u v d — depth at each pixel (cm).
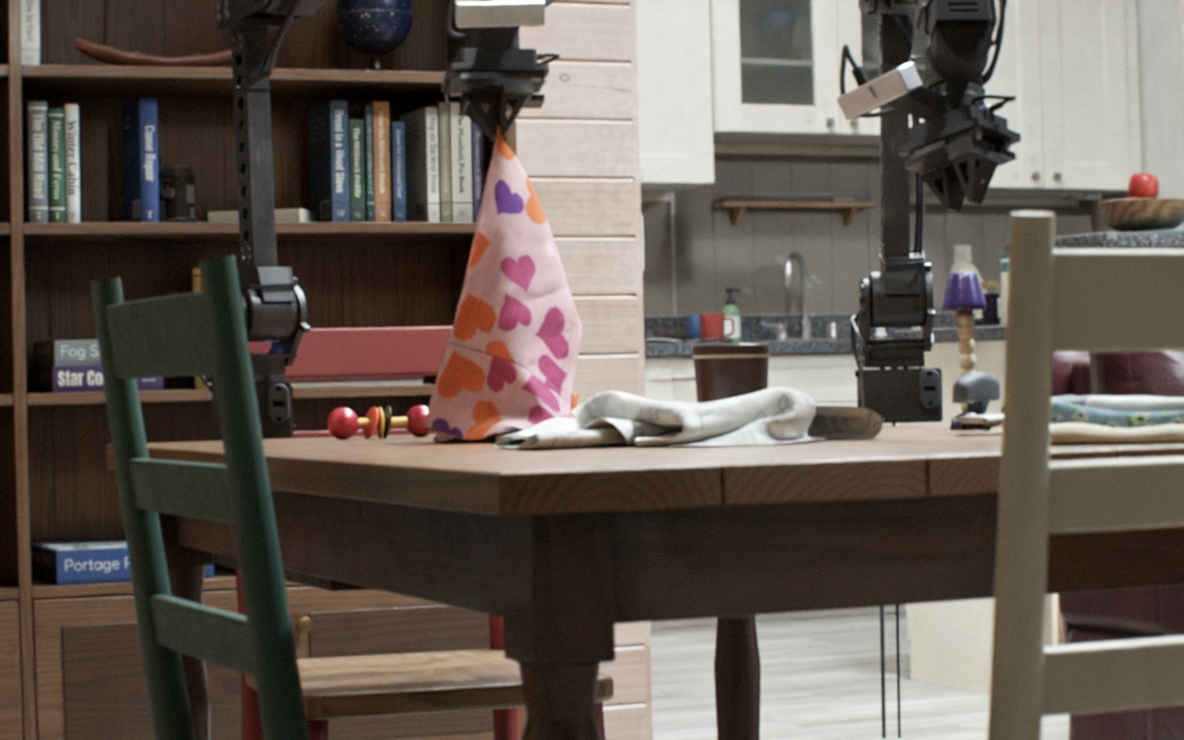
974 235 920.5
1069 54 897.8
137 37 481.0
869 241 903.5
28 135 446.0
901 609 849.2
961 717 584.6
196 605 209.9
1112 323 160.6
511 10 255.3
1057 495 160.7
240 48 305.1
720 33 839.8
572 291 517.2
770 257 888.1
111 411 221.3
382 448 246.3
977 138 244.6
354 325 497.7
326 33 495.7
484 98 264.3
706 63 841.0
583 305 518.1
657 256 871.2
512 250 260.8
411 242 501.4
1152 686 165.0
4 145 445.6
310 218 472.7
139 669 448.5
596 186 519.4
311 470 215.8
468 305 261.3
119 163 479.6
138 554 221.5
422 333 341.0
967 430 264.3
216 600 454.5
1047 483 159.9
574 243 517.4
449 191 478.0
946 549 194.6
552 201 515.6
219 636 202.7
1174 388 413.2
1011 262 158.3
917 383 308.3
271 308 302.6
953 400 243.9
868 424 238.0
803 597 189.8
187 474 204.0
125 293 479.9
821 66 854.4
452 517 200.5
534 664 179.3
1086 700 163.4
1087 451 192.8
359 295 498.1
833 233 897.9
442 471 184.9
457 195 478.8
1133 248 572.8
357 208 471.2
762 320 885.2
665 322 870.8
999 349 615.9
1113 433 202.1
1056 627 594.3
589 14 519.0
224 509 195.8
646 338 815.1
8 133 441.6
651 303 870.3
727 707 315.4
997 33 252.2
